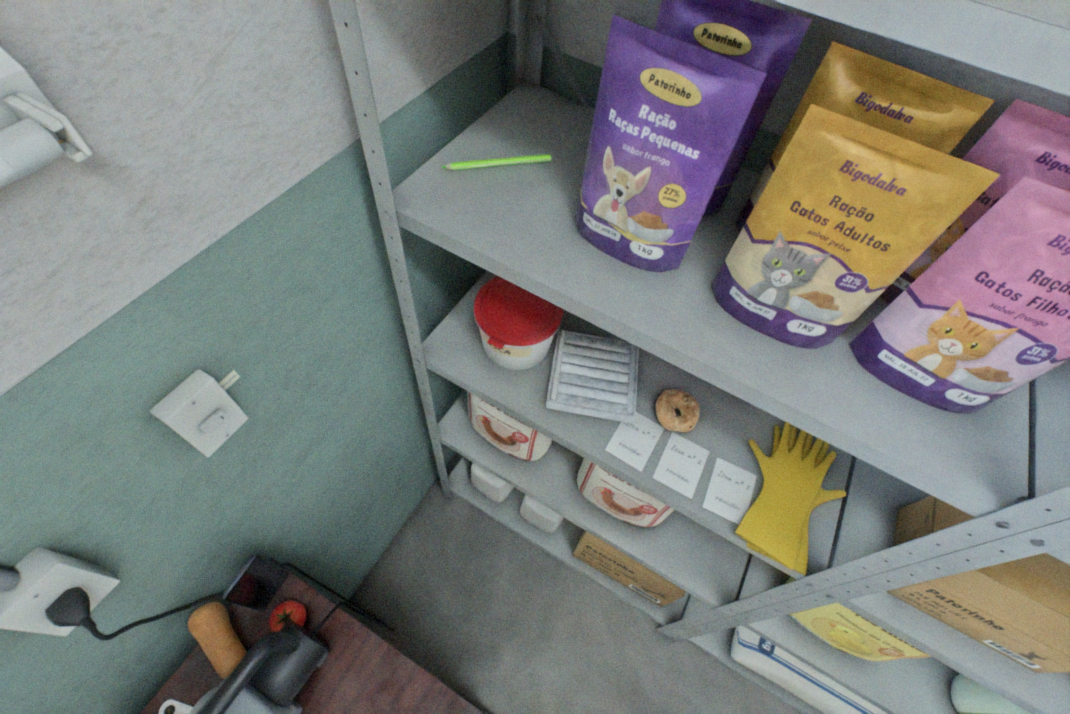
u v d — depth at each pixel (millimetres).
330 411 1008
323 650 823
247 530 946
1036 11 286
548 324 990
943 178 464
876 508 966
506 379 1053
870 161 482
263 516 972
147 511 706
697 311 670
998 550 591
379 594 1669
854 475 999
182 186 537
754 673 1529
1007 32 291
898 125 561
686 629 1489
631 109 564
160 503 720
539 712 1531
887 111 559
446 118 892
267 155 610
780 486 956
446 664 1579
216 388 672
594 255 711
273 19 539
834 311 595
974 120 531
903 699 1147
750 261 606
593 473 1178
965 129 540
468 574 1724
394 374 1180
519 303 1013
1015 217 464
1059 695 818
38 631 596
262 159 606
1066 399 641
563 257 704
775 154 666
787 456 993
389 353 1111
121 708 862
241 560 976
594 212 682
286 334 788
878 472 1007
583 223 710
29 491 544
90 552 653
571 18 858
